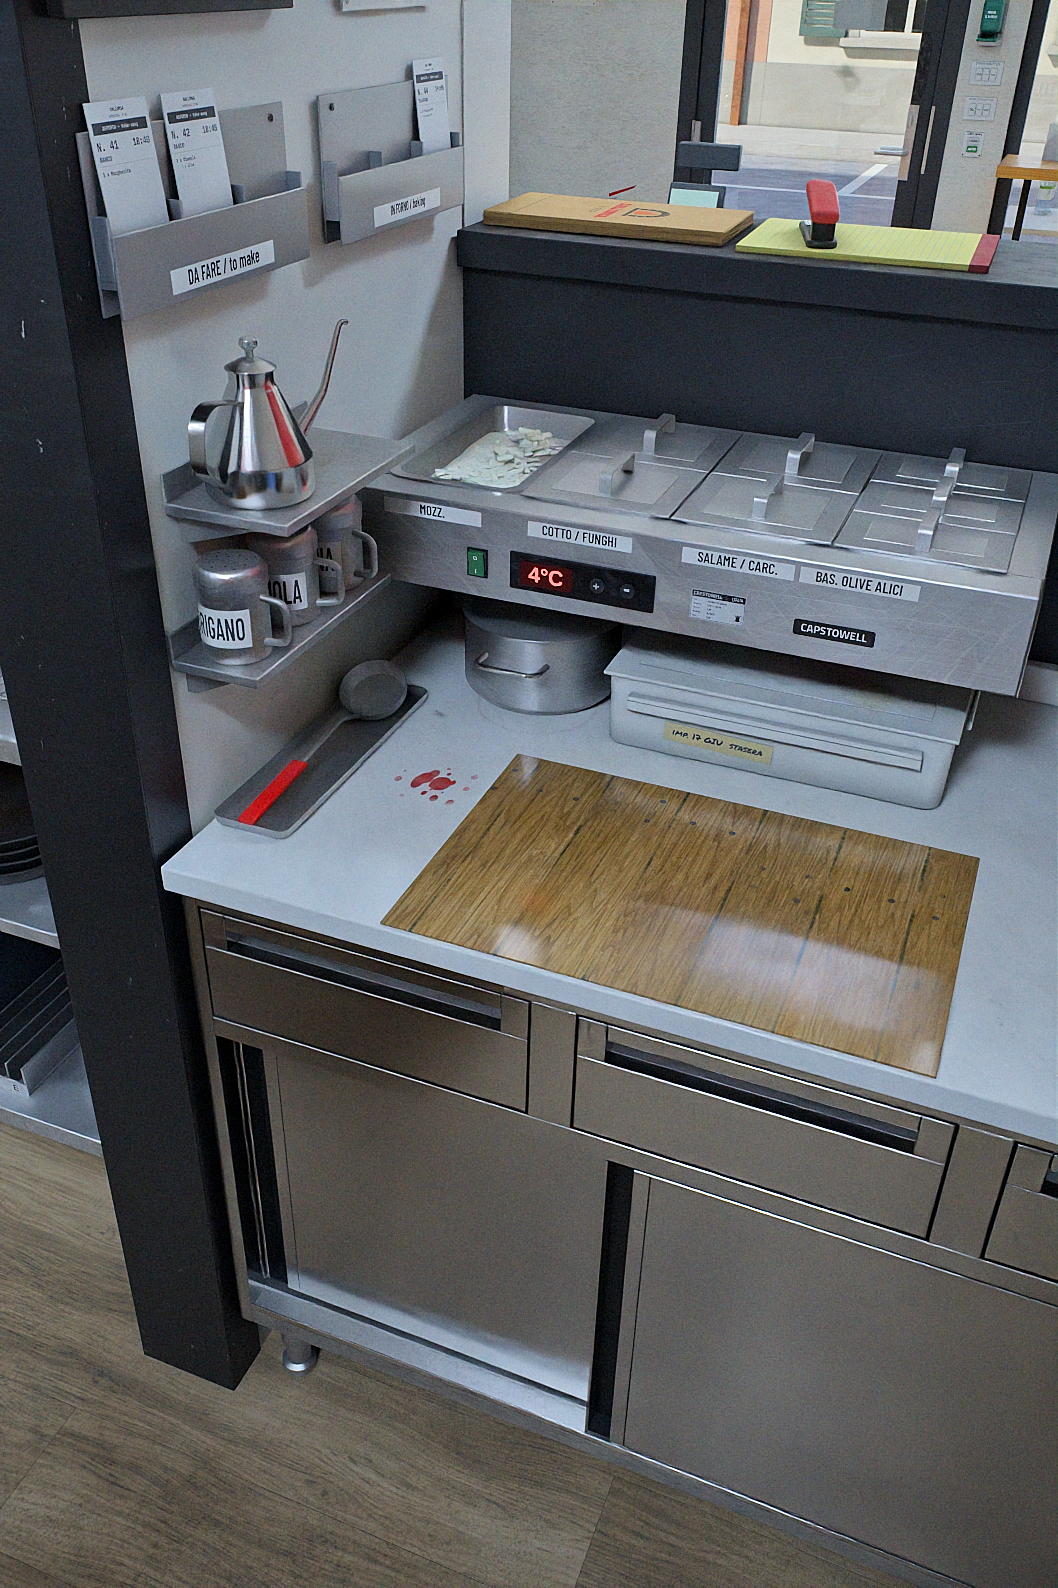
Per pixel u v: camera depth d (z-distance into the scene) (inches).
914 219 217.21
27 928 73.54
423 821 57.88
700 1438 61.20
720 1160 51.91
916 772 58.59
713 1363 58.22
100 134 42.52
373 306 61.81
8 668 52.15
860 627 54.16
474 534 58.76
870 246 64.57
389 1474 69.89
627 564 56.68
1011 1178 46.95
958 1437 54.61
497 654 64.54
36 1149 87.88
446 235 67.16
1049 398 61.94
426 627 75.42
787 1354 56.09
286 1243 68.89
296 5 51.31
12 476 47.25
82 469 45.91
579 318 68.35
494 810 58.50
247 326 52.79
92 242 43.38
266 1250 69.95
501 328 70.18
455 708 66.52
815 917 52.54
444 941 50.86
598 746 63.68
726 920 52.24
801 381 65.74
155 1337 73.97
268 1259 70.43
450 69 63.83
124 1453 70.58
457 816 58.27
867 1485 58.32
